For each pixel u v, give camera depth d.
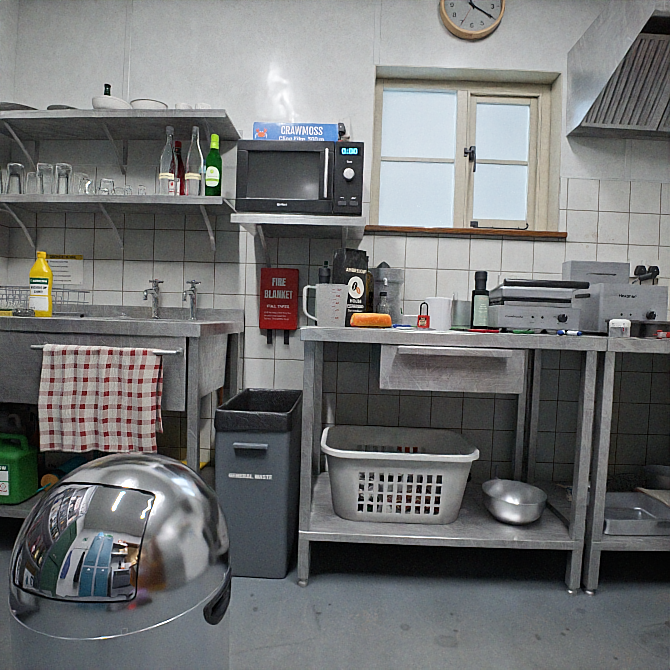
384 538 1.458
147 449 1.405
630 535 1.486
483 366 1.404
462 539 1.451
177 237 2.079
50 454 1.894
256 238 2.069
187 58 2.053
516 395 2.002
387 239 2.051
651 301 1.601
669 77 1.806
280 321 2.039
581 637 1.251
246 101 2.053
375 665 1.136
